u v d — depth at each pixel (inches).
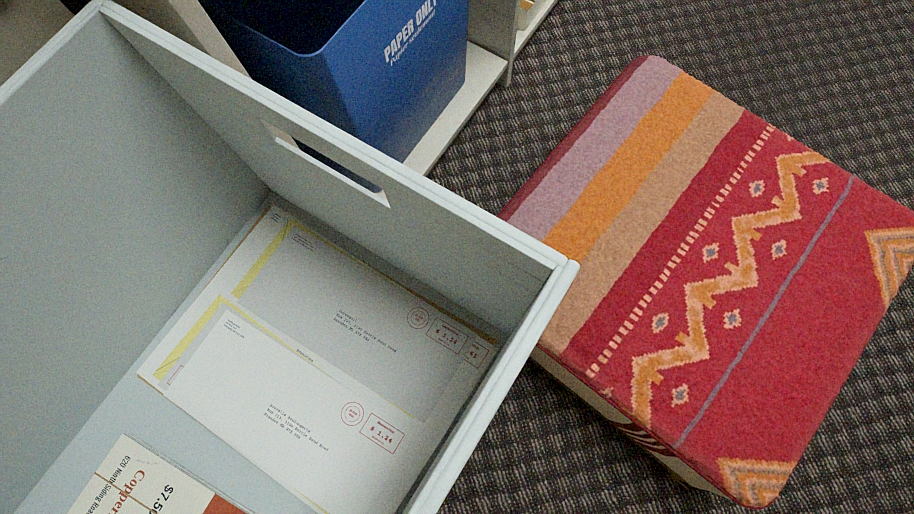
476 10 37.60
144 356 19.72
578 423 35.49
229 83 10.80
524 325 9.08
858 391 35.81
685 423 27.54
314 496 17.82
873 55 44.70
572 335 29.17
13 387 15.06
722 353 28.50
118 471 17.84
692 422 27.49
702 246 30.44
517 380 36.48
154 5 13.45
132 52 12.79
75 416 18.22
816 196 31.40
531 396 36.12
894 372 36.17
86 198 13.86
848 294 29.45
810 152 32.82
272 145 13.66
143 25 11.34
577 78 44.41
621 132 33.04
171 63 12.00
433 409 18.81
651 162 32.32
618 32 45.90
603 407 30.49
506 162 41.95
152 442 18.71
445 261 14.18
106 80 12.57
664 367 28.30
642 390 28.12
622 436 35.17
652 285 29.86
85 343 16.74
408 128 34.55
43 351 15.35
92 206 14.16
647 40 45.58
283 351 19.44
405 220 12.57
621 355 28.62
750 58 44.80
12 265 12.97
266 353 19.42
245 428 18.57
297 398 18.88
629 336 28.90
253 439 18.45
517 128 42.94
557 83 44.28
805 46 45.11
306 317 19.84
